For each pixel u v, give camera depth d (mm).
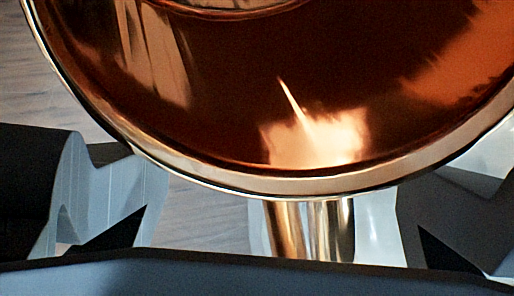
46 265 105
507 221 156
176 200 353
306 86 233
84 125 342
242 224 362
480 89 197
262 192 190
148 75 215
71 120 340
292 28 270
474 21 215
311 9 277
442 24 225
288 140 207
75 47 183
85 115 342
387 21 245
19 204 144
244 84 235
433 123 198
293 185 192
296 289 104
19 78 334
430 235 202
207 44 259
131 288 104
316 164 196
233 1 284
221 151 195
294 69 244
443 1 231
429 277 104
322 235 200
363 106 216
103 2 240
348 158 197
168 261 104
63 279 104
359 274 104
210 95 223
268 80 238
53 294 104
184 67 235
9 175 145
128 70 208
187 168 187
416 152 194
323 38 257
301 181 192
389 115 209
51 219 145
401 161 194
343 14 264
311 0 283
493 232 161
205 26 274
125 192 185
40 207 144
